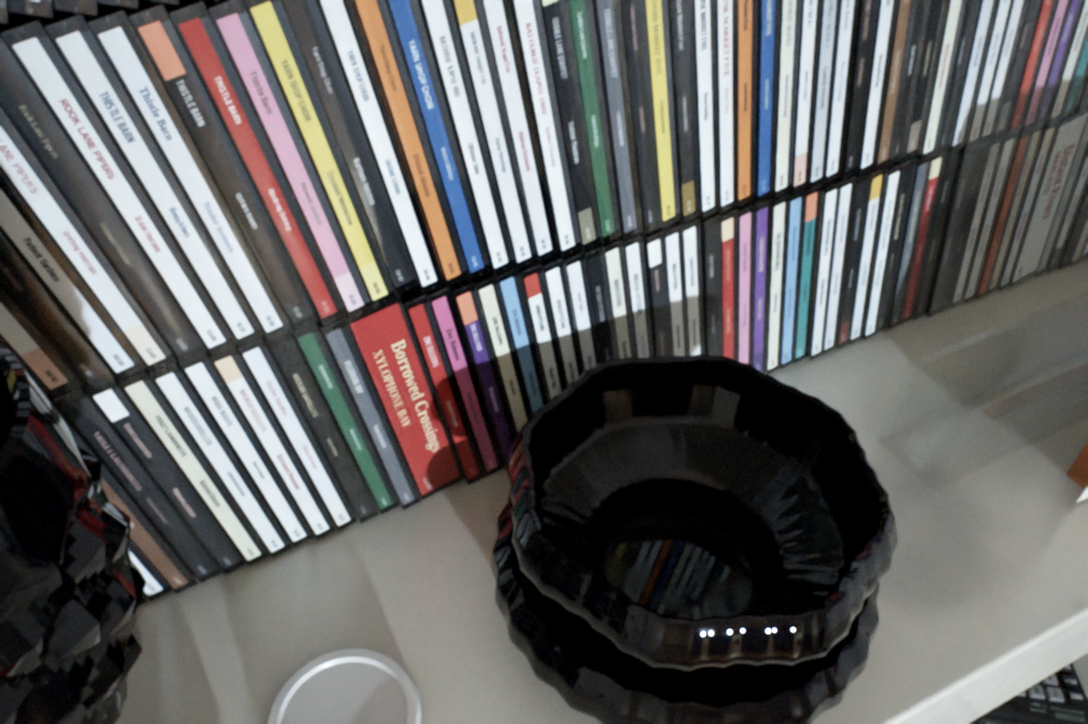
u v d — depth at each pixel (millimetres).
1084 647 431
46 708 175
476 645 369
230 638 370
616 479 395
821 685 322
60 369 296
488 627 376
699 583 377
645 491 400
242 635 371
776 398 386
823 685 322
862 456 345
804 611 291
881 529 318
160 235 283
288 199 296
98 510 193
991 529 423
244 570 396
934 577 401
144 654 364
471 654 366
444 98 302
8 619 162
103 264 280
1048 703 832
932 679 362
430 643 370
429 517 421
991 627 381
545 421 371
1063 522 427
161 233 283
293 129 282
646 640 291
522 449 345
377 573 396
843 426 359
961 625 382
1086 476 440
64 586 175
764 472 392
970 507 433
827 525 365
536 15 298
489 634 373
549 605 375
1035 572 404
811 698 318
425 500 429
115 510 203
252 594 387
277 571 396
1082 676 875
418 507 426
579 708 327
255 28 259
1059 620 385
